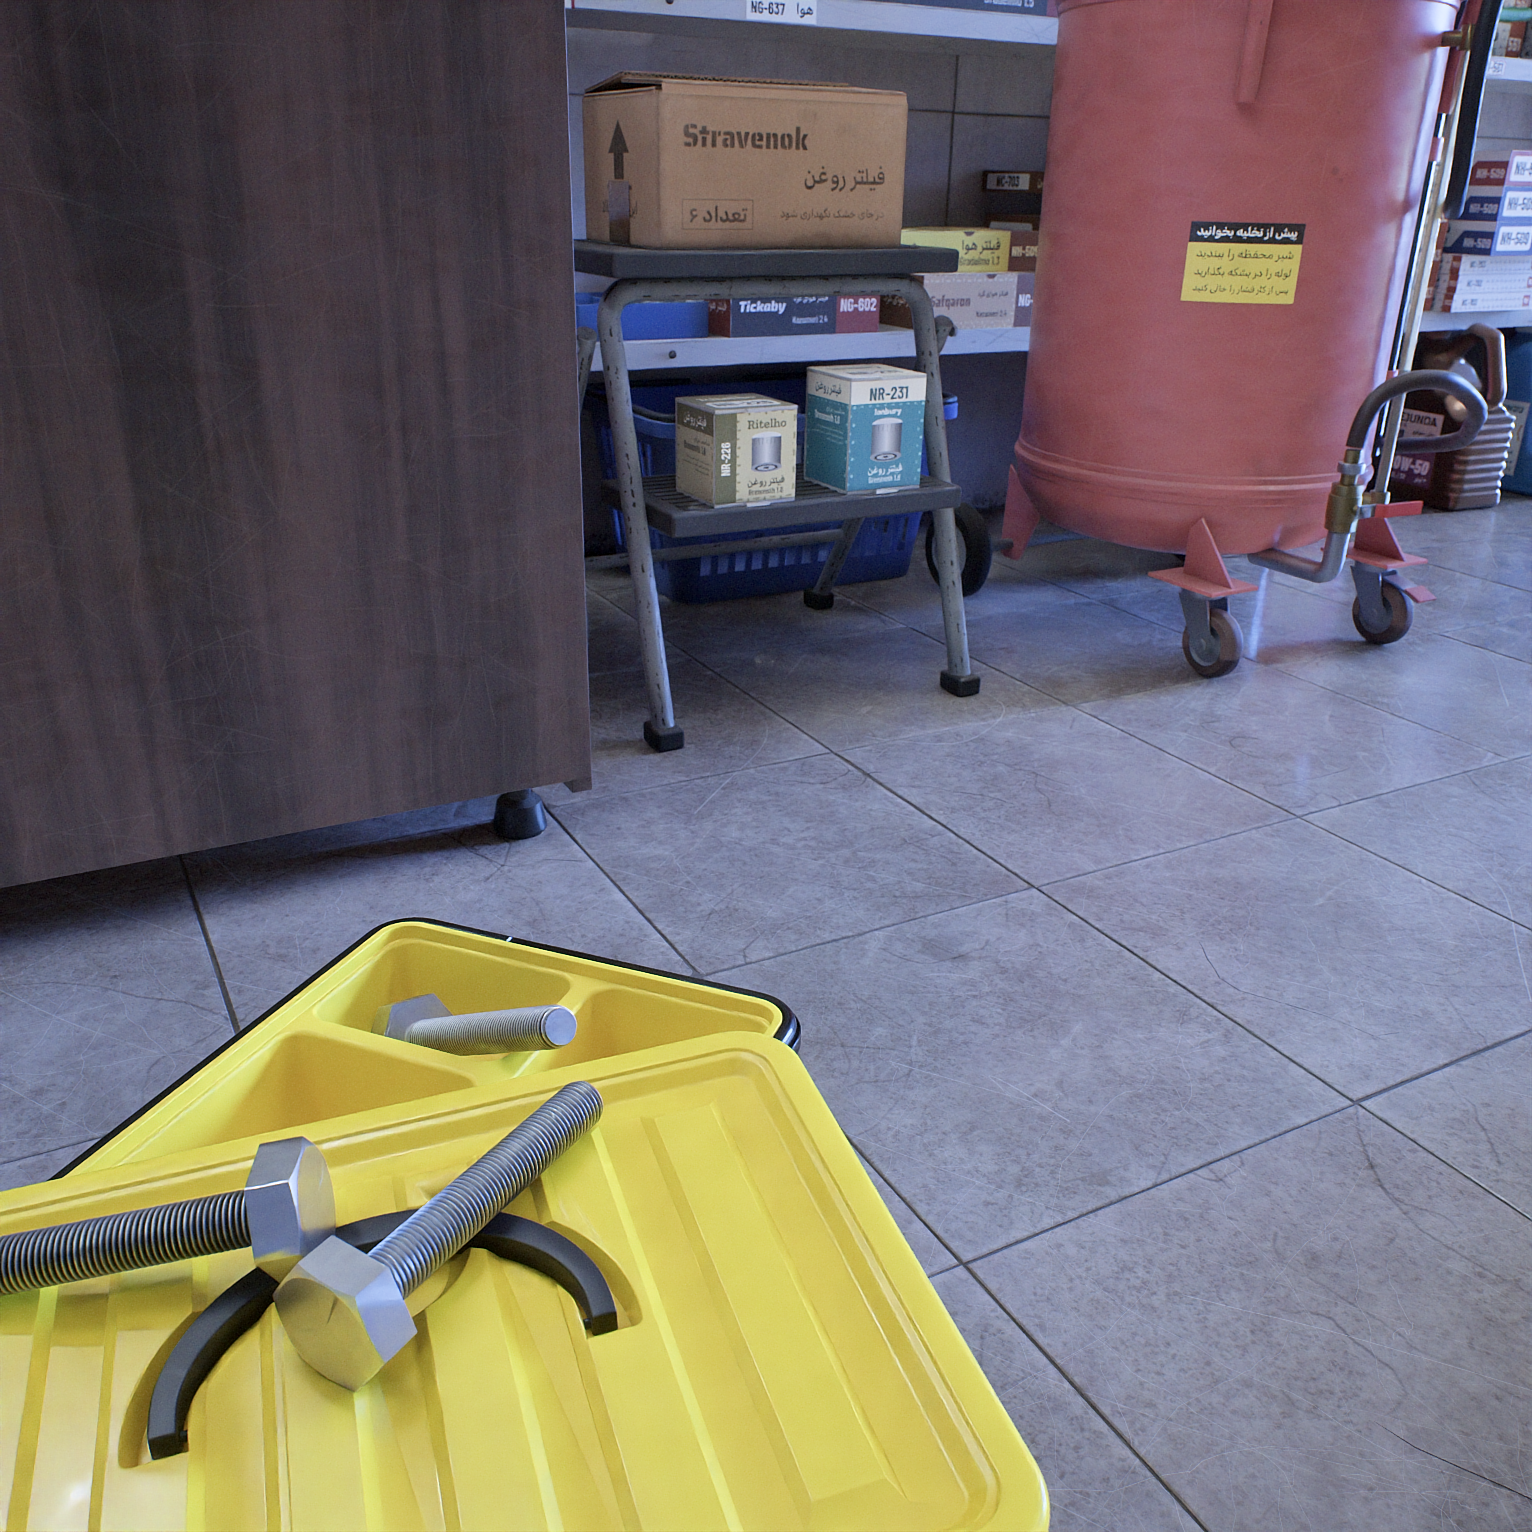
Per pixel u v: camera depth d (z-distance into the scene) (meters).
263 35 0.792
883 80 1.874
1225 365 1.408
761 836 1.109
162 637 0.885
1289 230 1.354
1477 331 2.223
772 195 1.236
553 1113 0.480
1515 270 2.248
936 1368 0.405
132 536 0.855
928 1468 0.383
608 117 1.250
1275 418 1.428
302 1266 0.393
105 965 0.913
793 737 1.306
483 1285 0.436
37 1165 0.729
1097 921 0.991
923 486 1.336
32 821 0.887
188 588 0.881
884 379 1.263
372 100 0.831
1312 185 1.339
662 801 1.168
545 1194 0.471
